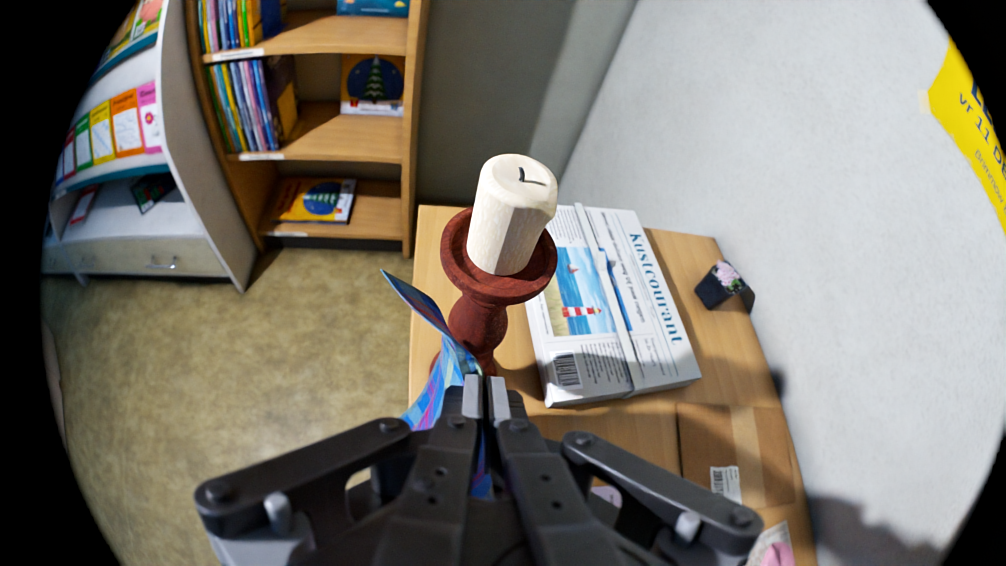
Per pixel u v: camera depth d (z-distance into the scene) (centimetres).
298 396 99.4
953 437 21.7
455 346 14.2
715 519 6.9
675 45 76.1
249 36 58.3
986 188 17.2
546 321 43.5
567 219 53.8
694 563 6.4
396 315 123.0
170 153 59.0
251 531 5.3
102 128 48.1
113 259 78.5
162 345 90.3
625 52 99.6
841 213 41.3
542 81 113.5
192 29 48.0
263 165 110.1
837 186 41.5
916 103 26.2
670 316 49.1
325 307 117.0
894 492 28.6
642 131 92.8
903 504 26.4
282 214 114.6
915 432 27.9
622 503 8.5
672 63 78.0
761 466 42.9
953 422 22.3
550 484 7.2
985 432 15.6
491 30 96.0
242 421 89.6
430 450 7.8
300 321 111.8
